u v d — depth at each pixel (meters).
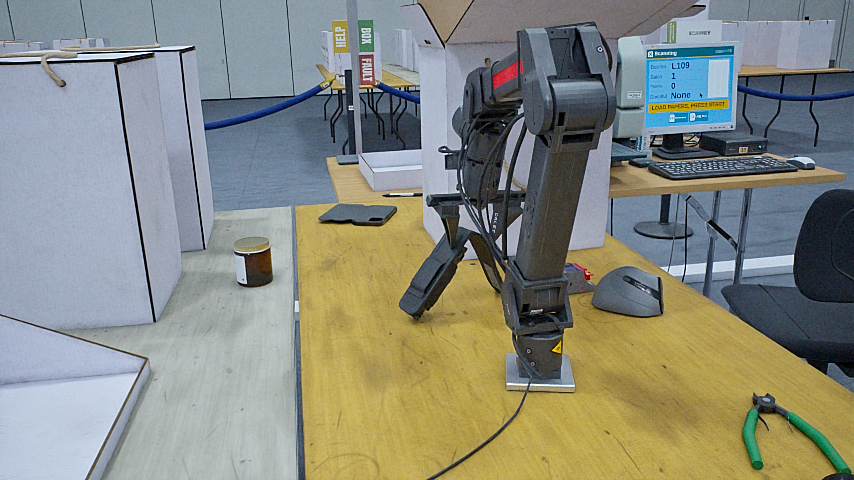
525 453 0.757
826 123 7.769
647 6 1.137
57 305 1.084
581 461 0.740
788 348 1.691
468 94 0.974
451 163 1.104
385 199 1.999
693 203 2.543
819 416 0.811
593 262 1.341
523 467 0.733
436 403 0.860
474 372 0.934
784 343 1.698
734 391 0.870
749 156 2.464
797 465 0.725
